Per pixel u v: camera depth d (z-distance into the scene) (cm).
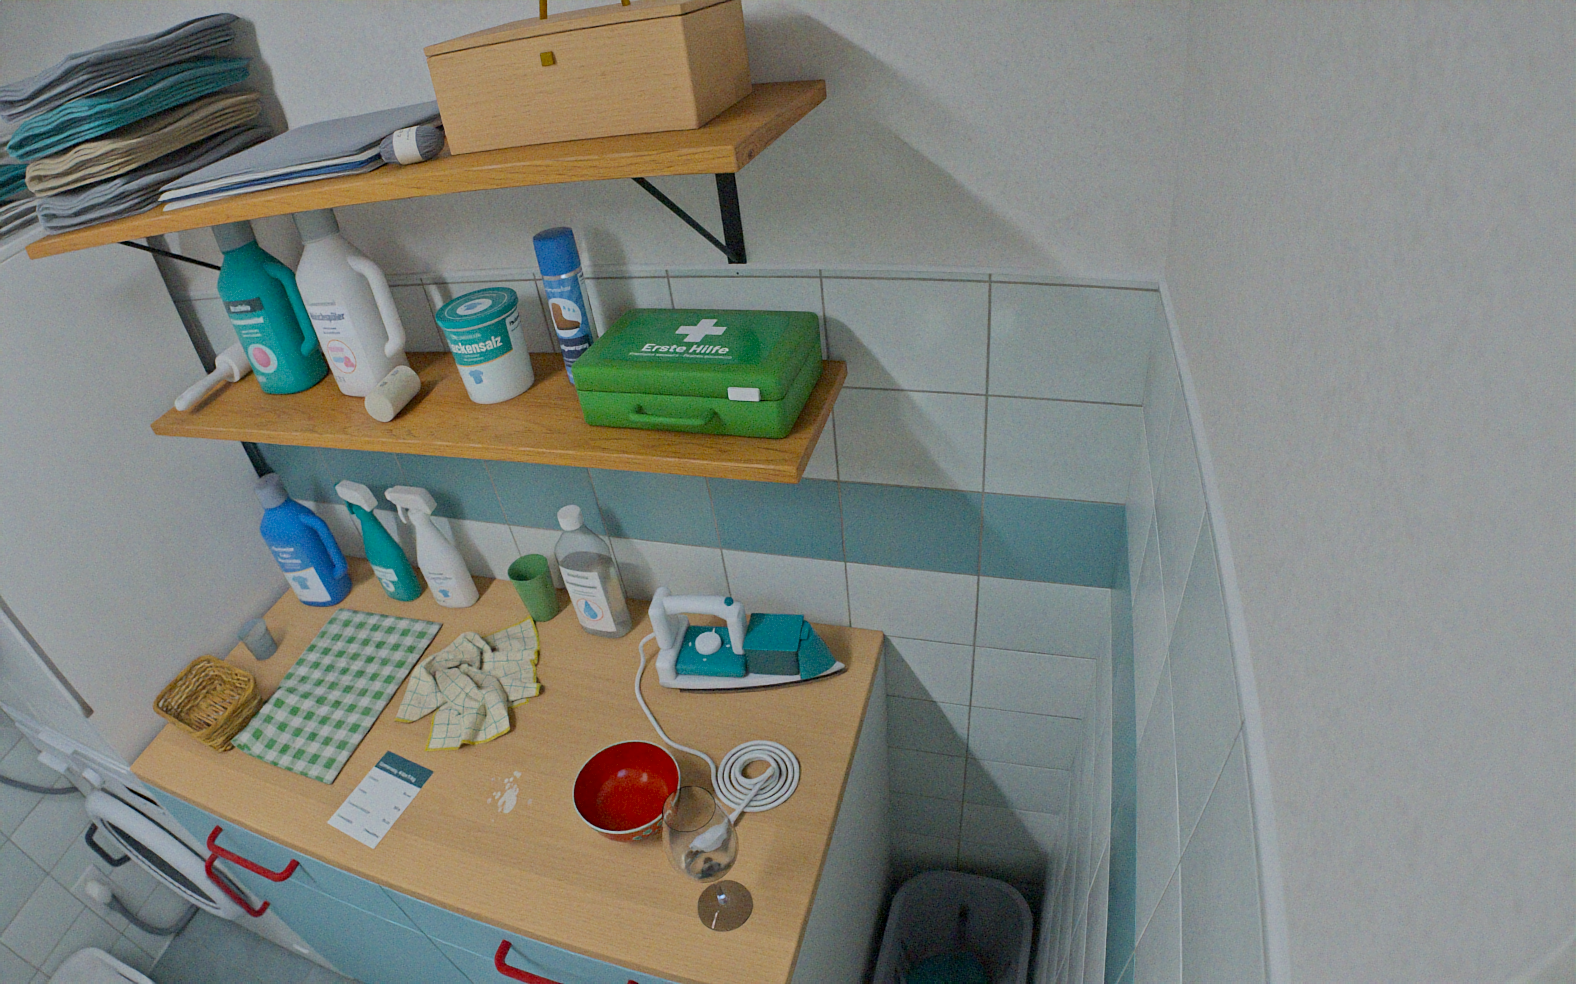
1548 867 14.7
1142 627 80.5
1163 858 55.7
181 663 131.2
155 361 121.9
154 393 122.4
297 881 121.1
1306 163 37.3
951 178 86.1
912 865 175.4
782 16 79.8
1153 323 88.8
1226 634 47.4
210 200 80.5
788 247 96.3
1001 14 74.2
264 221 114.3
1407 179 25.5
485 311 97.6
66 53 102.9
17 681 117.3
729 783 110.1
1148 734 69.6
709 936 93.1
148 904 177.0
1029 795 148.4
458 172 67.6
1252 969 32.6
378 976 153.0
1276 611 39.6
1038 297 91.1
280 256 117.8
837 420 109.0
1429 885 20.1
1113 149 79.2
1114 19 71.4
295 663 135.8
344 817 109.9
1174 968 46.4
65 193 89.1
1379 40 27.0
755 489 120.2
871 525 118.5
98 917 162.0
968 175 85.3
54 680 106.6
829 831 103.6
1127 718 83.3
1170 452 73.3
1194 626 56.5
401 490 131.8
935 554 118.6
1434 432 23.6
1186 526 63.1
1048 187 83.7
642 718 121.4
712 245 98.7
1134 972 58.5
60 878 152.9
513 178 66.7
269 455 149.1
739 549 128.6
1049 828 153.5
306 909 133.6
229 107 95.2
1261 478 44.6
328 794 113.4
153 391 122.2
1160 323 83.6
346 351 105.4
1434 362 23.8
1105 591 114.2
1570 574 15.7
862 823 129.4
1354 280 31.2
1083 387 96.3
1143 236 83.9
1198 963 41.4
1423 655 23.1
